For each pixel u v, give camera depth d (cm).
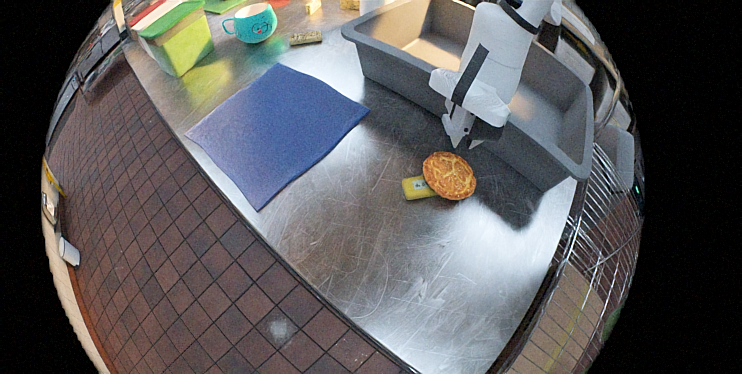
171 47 57.6
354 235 43.3
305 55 65.3
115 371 92.0
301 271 41.1
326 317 121.1
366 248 42.3
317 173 48.7
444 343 34.7
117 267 133.5
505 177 46.4
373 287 39.5
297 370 109.3
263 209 46.1
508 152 44.7
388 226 43.7
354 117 53.5
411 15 59.2
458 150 49.5
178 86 65.2
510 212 43.2
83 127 215.2
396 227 43.5
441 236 42.3
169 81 67.4
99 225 148.9
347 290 39.5
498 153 47.3
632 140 59.5
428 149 49.9
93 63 296.5
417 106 54.9
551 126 51.4
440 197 45.4
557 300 50.9
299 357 112.3
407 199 44.6
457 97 25.5
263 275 131.5
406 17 58.3
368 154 50.0
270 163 49.8
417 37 66.2
